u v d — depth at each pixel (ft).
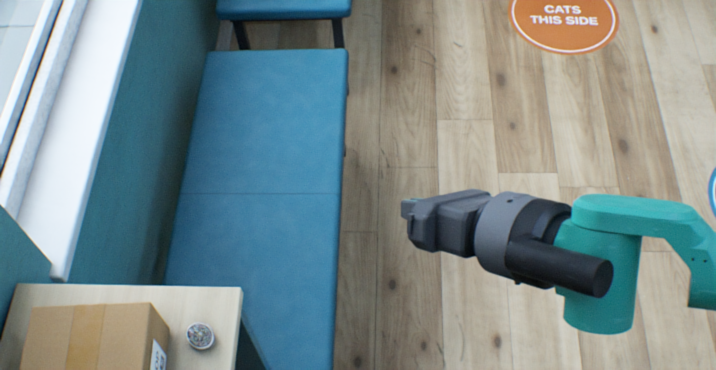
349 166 7.645
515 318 6.651
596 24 8.543
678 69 8.121
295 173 5.892
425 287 6.867
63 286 3.766
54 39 5.068
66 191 4.562
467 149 7.680
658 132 7.670
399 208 7.342
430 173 7.545
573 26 8.542
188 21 7.072
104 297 3.721
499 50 8.399
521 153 7.617
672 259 6.873
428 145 7.734
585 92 8.007
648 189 7.302
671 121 7.738
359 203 7.398
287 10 6.933
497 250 2.360
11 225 3.823
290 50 6.616
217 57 6.619
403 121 7.921
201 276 5.442
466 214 2.466
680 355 6.368
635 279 2.167
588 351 6.442
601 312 2.154
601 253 2.123
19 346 3.596
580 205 2.164
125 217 5.468
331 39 8.628
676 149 7.543
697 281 2.024
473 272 6.922
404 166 7.608
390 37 8.594
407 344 6.577
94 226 4.902
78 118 4.877
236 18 7.030
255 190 5.825
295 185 5.830
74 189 4.566
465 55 8.383
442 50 8.442
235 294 3.694
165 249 6.405
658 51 8.278
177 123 6.753
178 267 5.492
